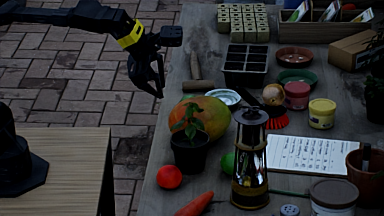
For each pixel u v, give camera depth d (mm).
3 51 4859
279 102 2383
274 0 3178
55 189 2258
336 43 2690
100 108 4291
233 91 2512
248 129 1994
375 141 2317
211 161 2242
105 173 2396
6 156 2237
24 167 2270
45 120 4198
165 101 2517
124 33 2054
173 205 2079
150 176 2186
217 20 2999
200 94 2551
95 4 2058
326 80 2618
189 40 2870
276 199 2095
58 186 2269
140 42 2046
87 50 4859
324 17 2849
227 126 2284
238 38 2843
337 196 1937
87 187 2264
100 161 2370
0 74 4619
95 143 2450
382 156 2083
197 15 3045
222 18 2928
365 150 2038
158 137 2346
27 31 5084
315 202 1933
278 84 2405
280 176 2180
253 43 2845
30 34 5051
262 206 2062
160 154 2273
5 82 4539
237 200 2062
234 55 2655
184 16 3039
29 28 5120
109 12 2031
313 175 2179
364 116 2431
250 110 1990
